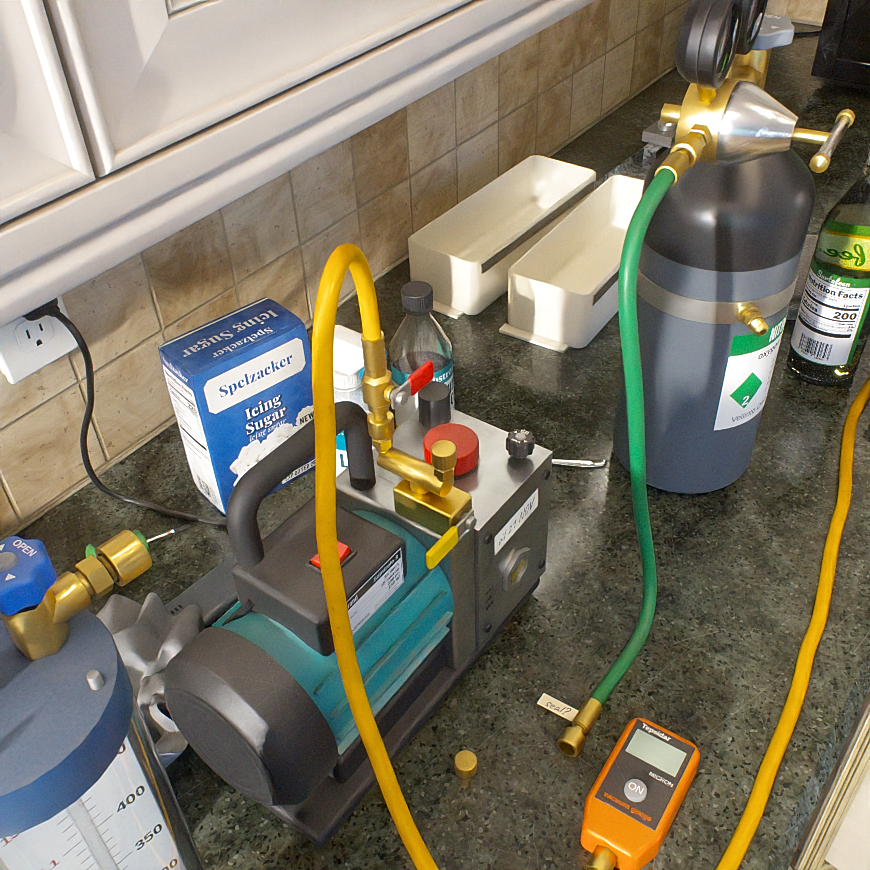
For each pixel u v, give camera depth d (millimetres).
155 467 958
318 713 576
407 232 1236
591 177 1244
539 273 1151
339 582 532
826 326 967
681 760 662
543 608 804
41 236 413
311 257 1097
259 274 1036
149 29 422
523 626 790
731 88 613
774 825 656
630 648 754
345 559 597
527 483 700
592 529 871
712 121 614
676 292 757
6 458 857
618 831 627
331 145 556
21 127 394
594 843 632
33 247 413
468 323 1132
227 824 670
